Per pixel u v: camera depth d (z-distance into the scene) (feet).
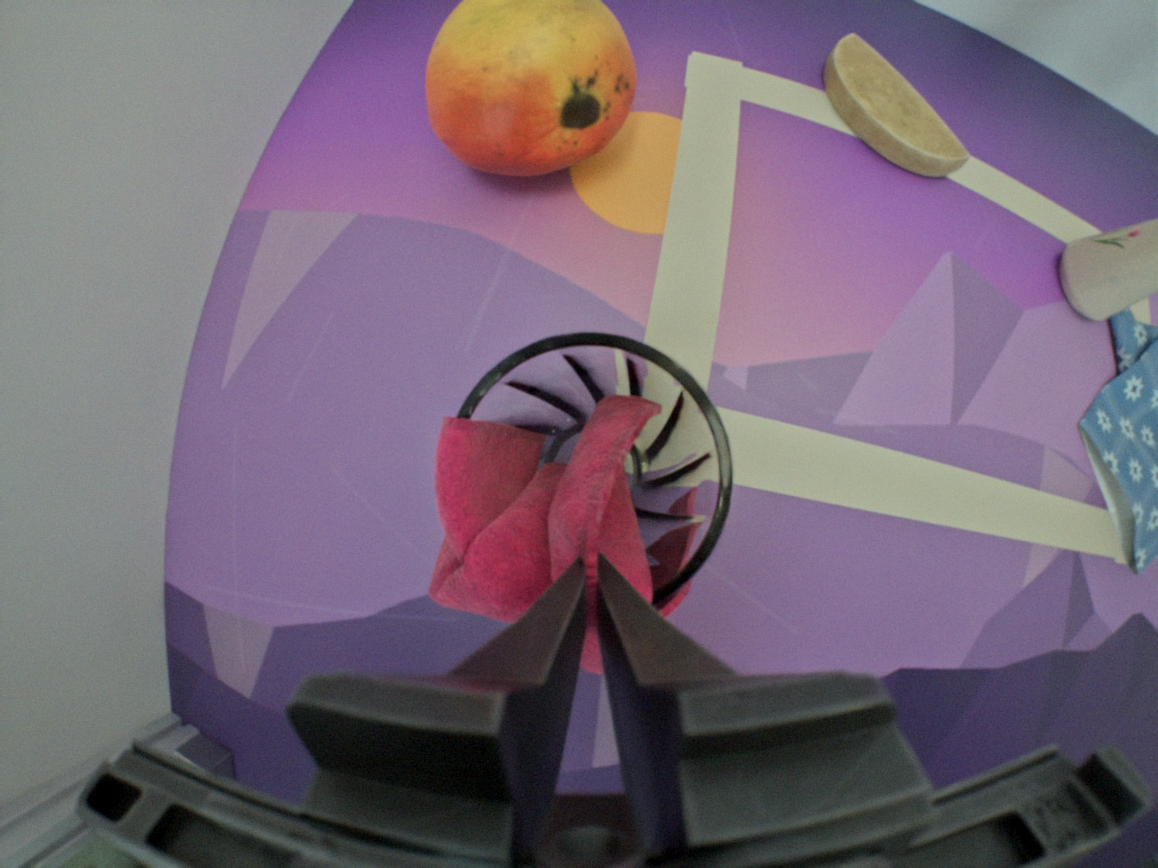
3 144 0.329
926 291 0.801
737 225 0.837
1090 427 0.722
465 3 0.546
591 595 0.349
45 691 0.499
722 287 0.831
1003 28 0.768
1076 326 0.760
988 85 0.810
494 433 0.485
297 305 0.890
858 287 0.813
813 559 0.792
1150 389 0.665
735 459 0.813
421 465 0.850
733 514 0.808
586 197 0.859
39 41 0.314
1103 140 0.769
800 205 0.830
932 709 0.744
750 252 0.832
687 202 0.844
